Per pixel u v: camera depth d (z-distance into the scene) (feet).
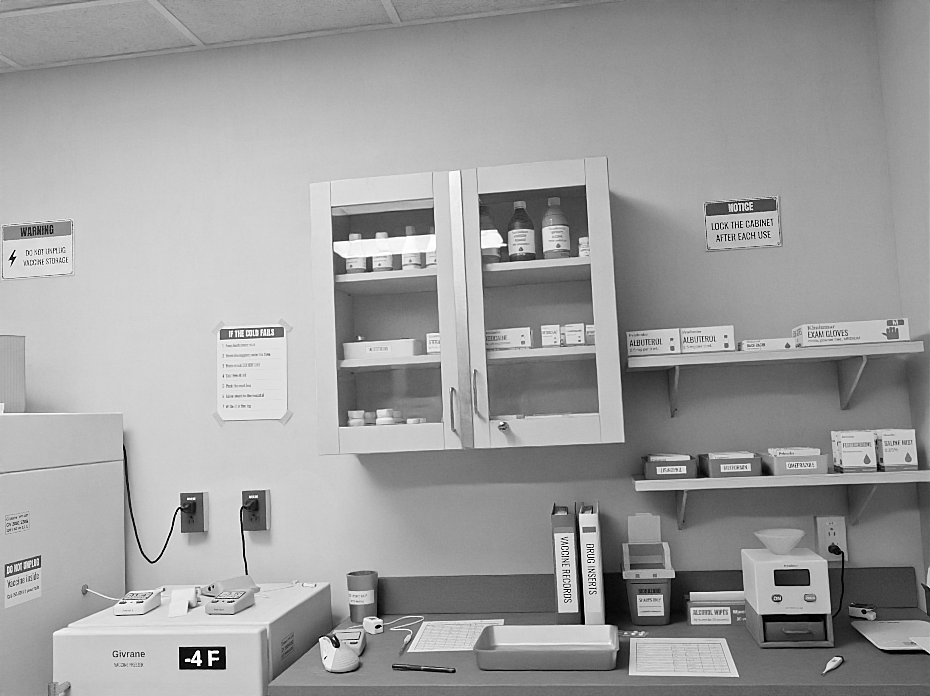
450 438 6.717
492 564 7.617
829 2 7.531
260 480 7.999
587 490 7.539
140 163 8.421
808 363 7.336
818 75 7.499
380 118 8.080
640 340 6.894
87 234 8.451
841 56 7.481
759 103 7.559
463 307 6.763
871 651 5.858
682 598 7.280
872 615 6.660
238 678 5.999
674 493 7.426
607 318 6.601
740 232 7.487
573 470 7.570
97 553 7.526
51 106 8.615
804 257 7.405
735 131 7.572
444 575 7.675
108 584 7.665
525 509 7.609
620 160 7.708
